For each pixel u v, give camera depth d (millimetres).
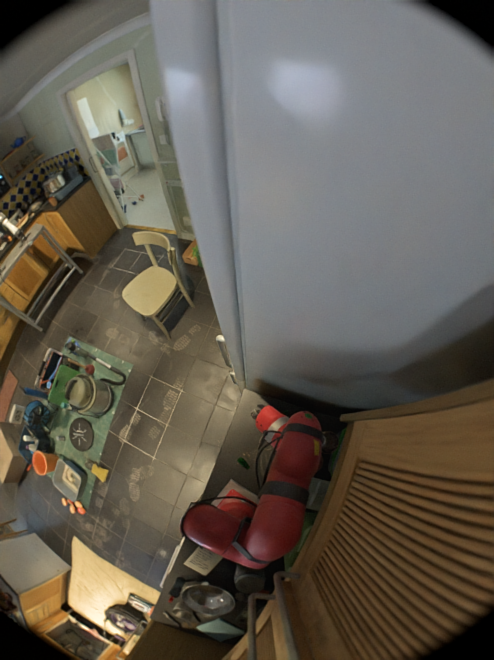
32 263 1763
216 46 58
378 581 76
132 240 2428
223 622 327
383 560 92
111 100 1818
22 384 1621
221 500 610
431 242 128
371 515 152
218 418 1586
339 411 883
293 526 218
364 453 224
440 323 197
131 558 1004
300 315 308
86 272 2240
